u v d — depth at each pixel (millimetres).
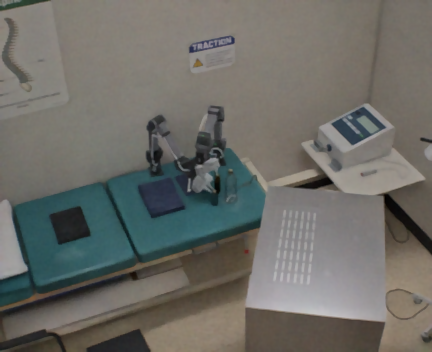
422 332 3654
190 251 3576
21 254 3399
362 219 2988
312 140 4159
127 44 3476
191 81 3786
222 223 3556
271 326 2660
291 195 3130
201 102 3906
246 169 3925
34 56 3295
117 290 3776
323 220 2989
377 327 2555
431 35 3635
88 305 3689
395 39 3974
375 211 3029
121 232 3516
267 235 2920
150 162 3812
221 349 3686
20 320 3606
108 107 3666
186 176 3871
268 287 2681
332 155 3975
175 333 3780
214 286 4060
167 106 3825
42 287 3248
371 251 2827
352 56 4161
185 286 3793
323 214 3021
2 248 3290
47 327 3567
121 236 3491
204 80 3818
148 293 3755
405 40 3880
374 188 3778
